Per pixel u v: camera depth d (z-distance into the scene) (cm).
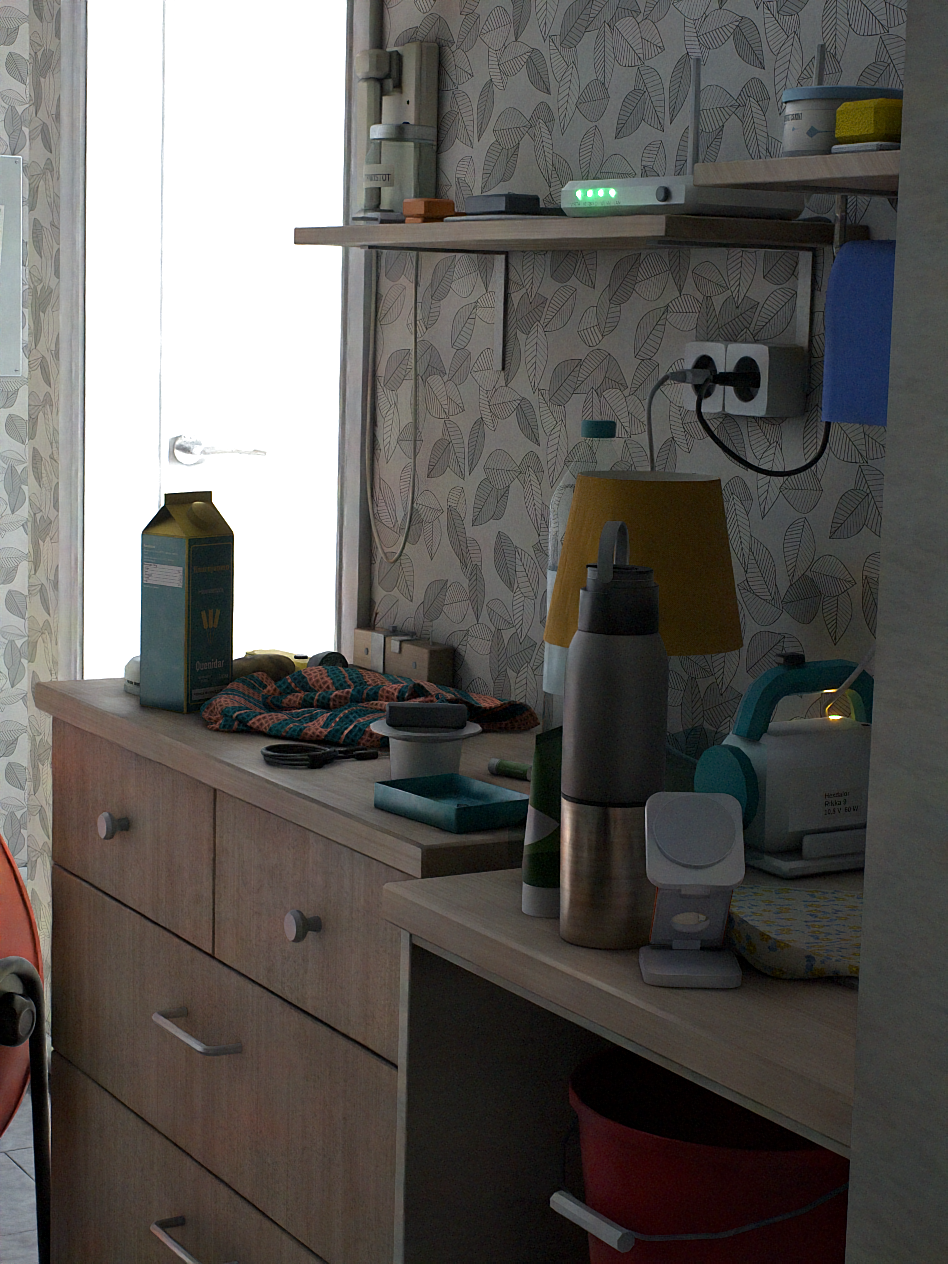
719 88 219.8
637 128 231.4
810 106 182.6
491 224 215.3
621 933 166.2
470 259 259.9
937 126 106.6
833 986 158.8
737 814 160.9
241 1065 224.6
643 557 200.6
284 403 399.8
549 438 247.7
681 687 229.2
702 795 161.3
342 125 398.6
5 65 475.4
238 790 217.6
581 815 165.6
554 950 165.8
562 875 168.1
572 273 242.5
